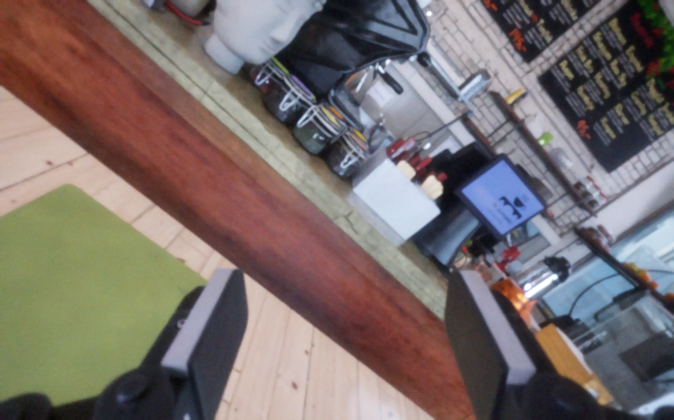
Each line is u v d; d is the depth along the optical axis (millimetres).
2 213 511
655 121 3672
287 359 738
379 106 3719
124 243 630
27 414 61
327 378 790
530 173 3990
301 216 1044
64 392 423
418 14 1124
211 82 852
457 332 99
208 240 1104
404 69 3518
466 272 101
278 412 633
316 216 1043
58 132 692
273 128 928
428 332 1230
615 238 4230
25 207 540
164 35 814
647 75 3498
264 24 865
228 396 581
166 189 1039
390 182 1085
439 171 1272
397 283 1131
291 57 1174
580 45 3406
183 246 735
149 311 577
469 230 1237
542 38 3390
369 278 1126
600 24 3342
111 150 995
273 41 920
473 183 1155
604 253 3665
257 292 811
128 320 541
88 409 67
